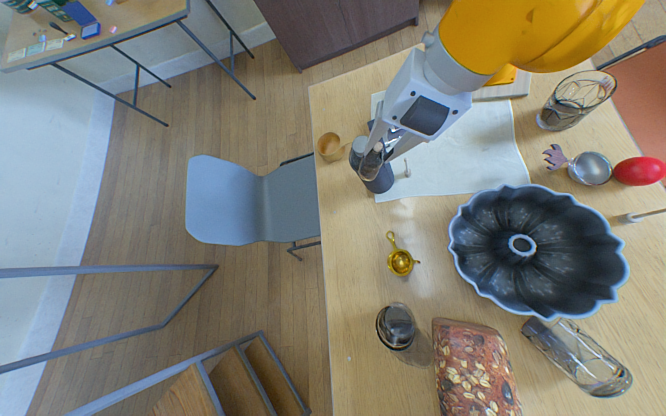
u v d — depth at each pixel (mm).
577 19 205
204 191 983
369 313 663
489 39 221
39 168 2066
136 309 1838
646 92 864
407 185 720
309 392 1339
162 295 1805
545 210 585
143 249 1977
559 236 575
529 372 546
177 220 1958
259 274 1613
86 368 1820
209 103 2206
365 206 745
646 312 525
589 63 666
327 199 793
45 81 2229
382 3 1553
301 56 1806
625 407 506
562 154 573
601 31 211
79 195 2198
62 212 2110
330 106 888
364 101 847
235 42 2169
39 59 1595
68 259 2075
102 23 1522
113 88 2554
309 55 1805
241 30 2099
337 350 666
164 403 1056
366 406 616
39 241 1988
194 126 2187
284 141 1844
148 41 2159
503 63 243
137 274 1925
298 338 1426
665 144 815
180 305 1705
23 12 1728
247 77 2144
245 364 1244
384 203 729
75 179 2214
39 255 1977
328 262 736
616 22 209
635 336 521
